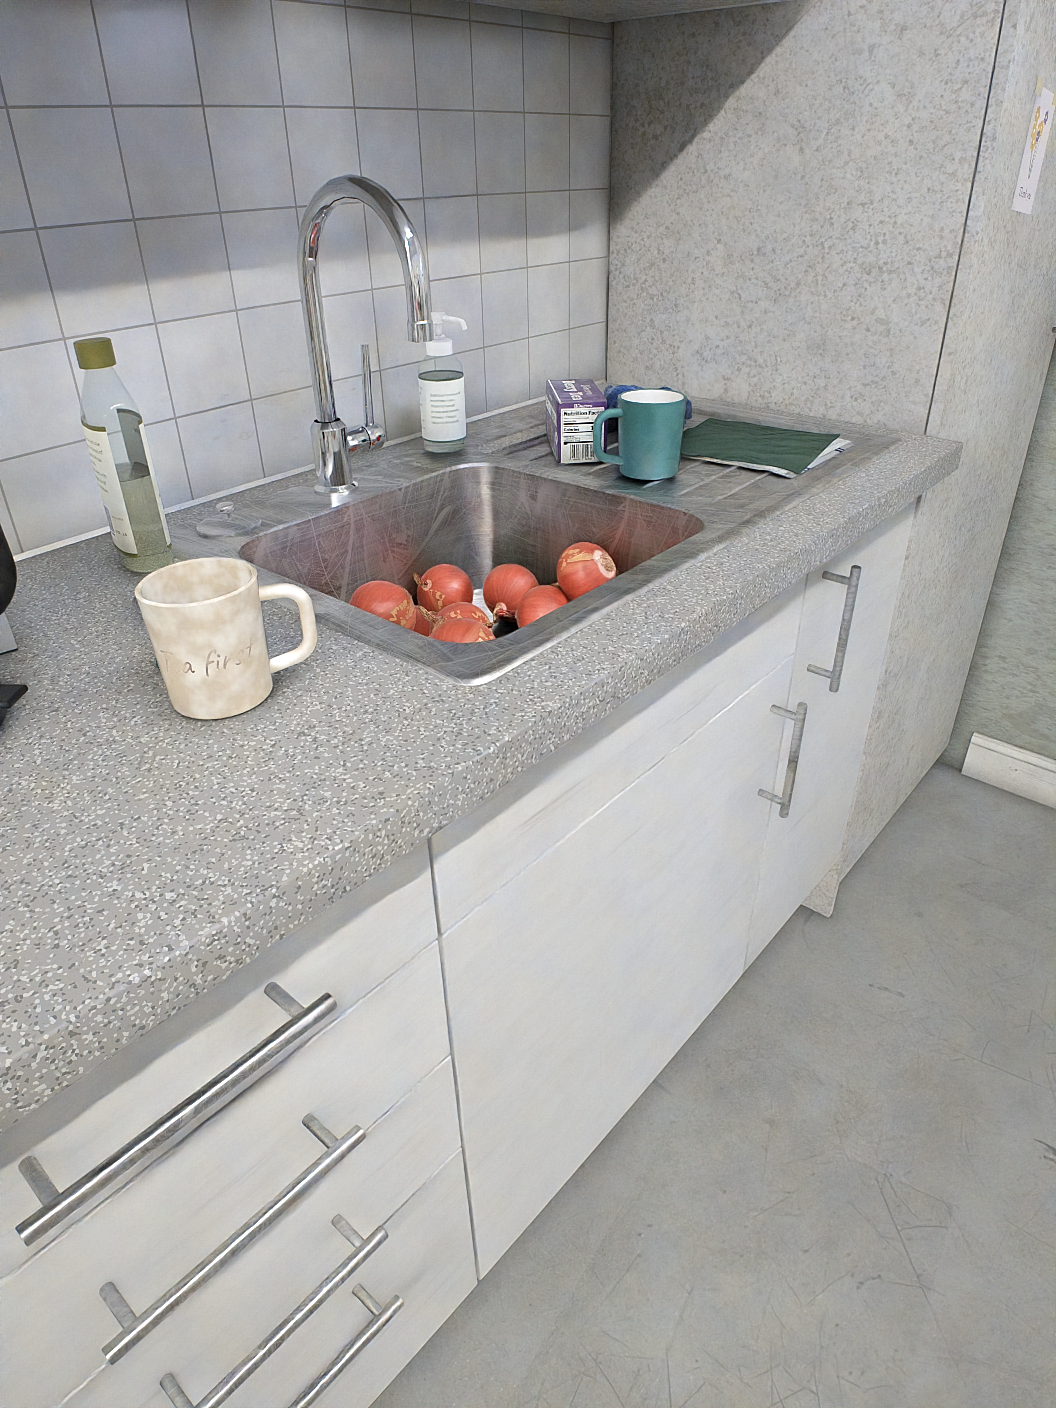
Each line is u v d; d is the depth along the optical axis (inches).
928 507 50.67
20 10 28.51
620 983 39.34
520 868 29.27
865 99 42.95
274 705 24.99
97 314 34.08
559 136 49.16
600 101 50.59
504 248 49.01
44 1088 15.81
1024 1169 48.58
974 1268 44.17
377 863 20.98
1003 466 61.44
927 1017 57.79
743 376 53.78
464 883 27.03
